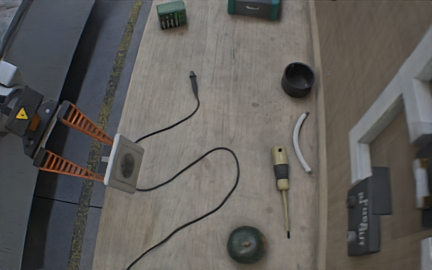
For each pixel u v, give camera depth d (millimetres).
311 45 814
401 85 270
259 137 705
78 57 1842
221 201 647
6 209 1222
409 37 282
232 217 634
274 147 674
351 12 456
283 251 604
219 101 742
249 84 761
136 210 637
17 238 1172
